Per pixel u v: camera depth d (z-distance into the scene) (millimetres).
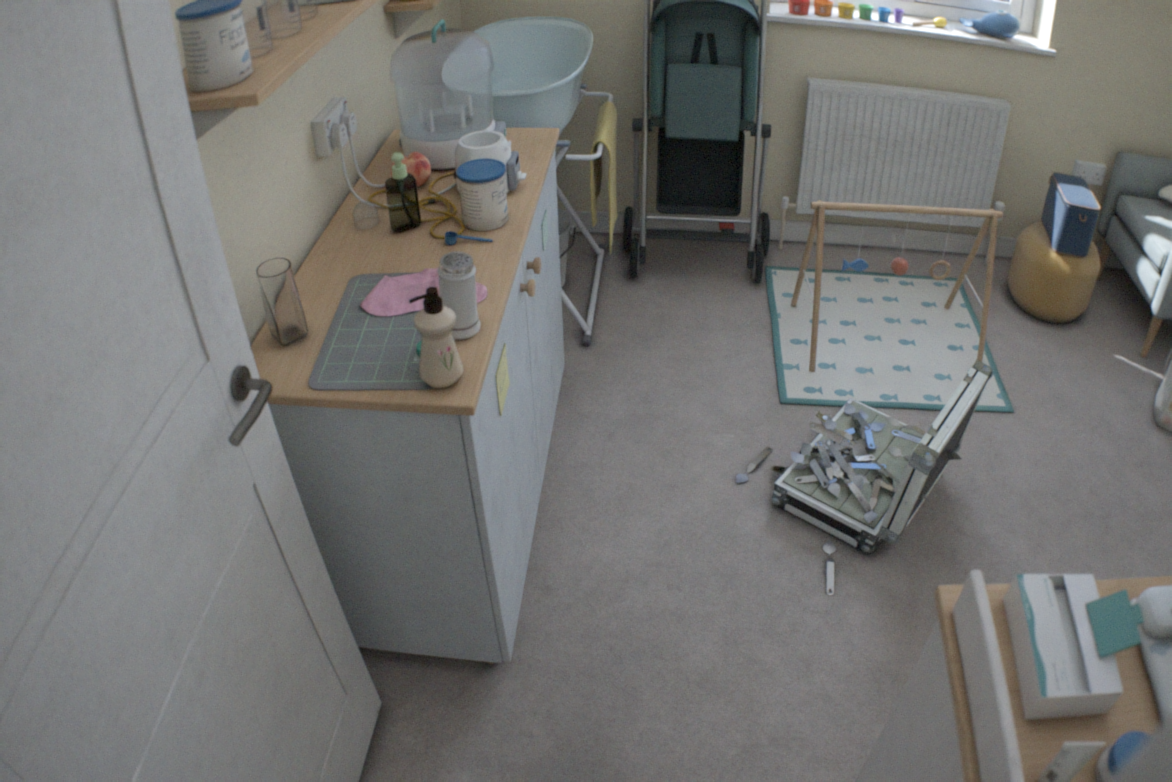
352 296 1650
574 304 3134
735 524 2325
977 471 2450
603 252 3381
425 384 1441
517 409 1903
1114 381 2765
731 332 2995
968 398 2101
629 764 1777
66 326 792
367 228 1864
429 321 1355
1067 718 878
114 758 852
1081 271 2862
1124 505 2305
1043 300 2974
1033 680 884
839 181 3199
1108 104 2916
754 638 2035
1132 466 2432
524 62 2956
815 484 2305
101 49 782
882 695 1886
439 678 1952
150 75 886
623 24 2972
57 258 765
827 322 3028
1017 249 3041
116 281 879
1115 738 845
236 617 1204
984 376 2169
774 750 1791
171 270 1003
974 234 3364
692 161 3157
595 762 1782
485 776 1751
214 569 1146
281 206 1679
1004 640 978
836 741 1799
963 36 2825
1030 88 2935
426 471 1524
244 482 1230
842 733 1814
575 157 2550
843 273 3278
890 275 3271
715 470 2485
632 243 3179
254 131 1520
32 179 707
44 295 749
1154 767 199
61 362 787
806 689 1914
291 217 1734
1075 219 2768
